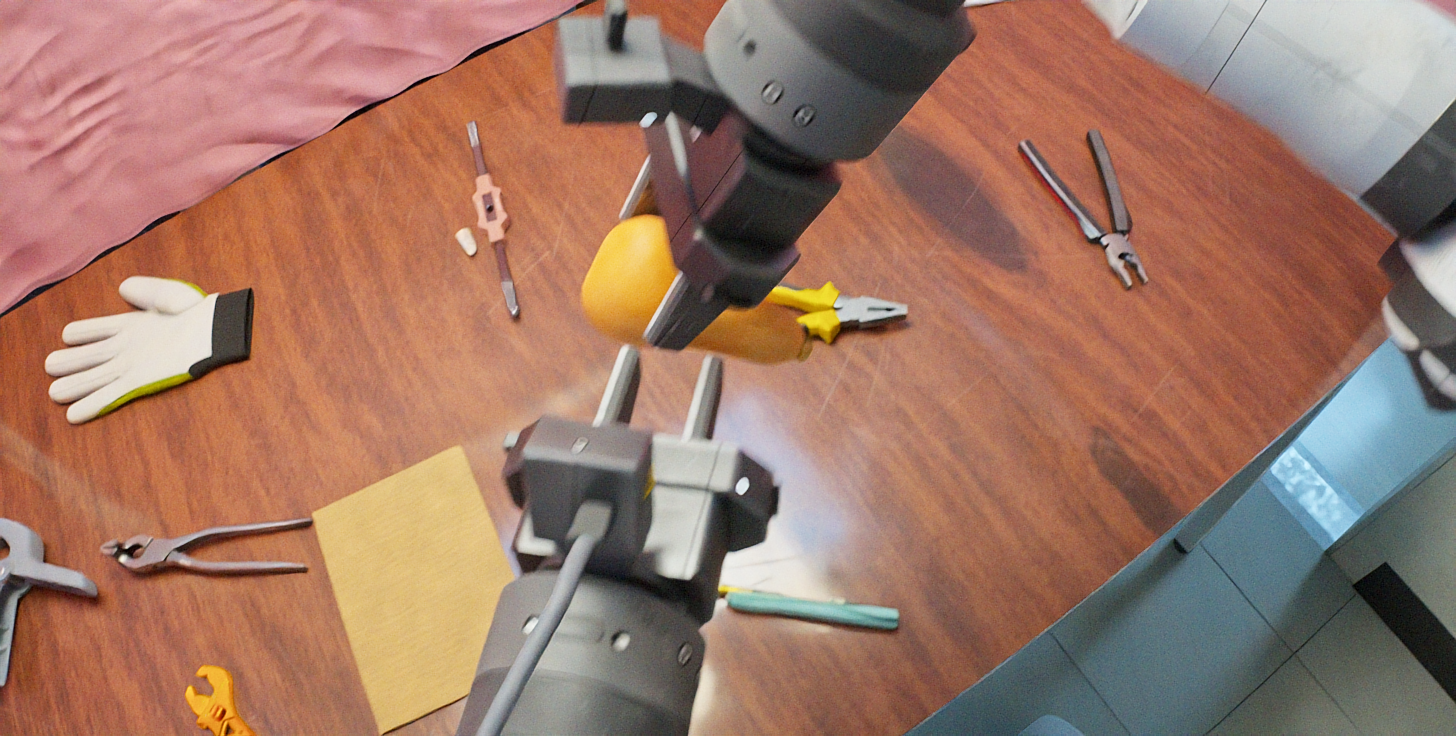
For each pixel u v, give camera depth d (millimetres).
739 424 834
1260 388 810
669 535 392
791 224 419
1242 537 1464
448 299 929
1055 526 762
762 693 712
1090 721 1340
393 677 732
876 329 874
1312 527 1457
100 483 849
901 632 728
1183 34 301
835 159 388
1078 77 1031
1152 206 927
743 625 742
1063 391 826
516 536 396
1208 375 822
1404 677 1314
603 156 1012
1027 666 1394
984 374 841
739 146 393
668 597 387
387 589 772
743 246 420
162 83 908
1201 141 970
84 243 986
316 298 944
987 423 816
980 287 890
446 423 856
